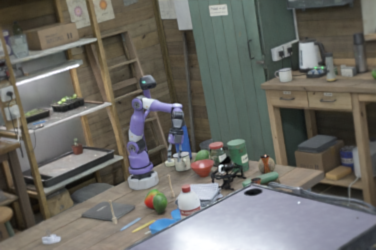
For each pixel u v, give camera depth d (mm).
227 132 5154
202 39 5025
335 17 4621
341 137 4904
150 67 5864
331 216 2013
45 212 4658
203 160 3313
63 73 5218
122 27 5613
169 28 5834
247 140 5029
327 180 4597
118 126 5055
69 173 4817
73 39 4865
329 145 4748
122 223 2885
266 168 3057
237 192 2317
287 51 4760
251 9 4600
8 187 4929
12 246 2870
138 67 5560
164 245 2023
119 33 5527
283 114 4854
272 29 4694
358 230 1899
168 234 2093
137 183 3237
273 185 2290
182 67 5881
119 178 5707
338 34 4646
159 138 5666
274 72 4746
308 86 4315
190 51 5738
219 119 5171
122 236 2755
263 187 2315
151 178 3245
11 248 2852
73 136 5326
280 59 4782
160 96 5971
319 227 1957
